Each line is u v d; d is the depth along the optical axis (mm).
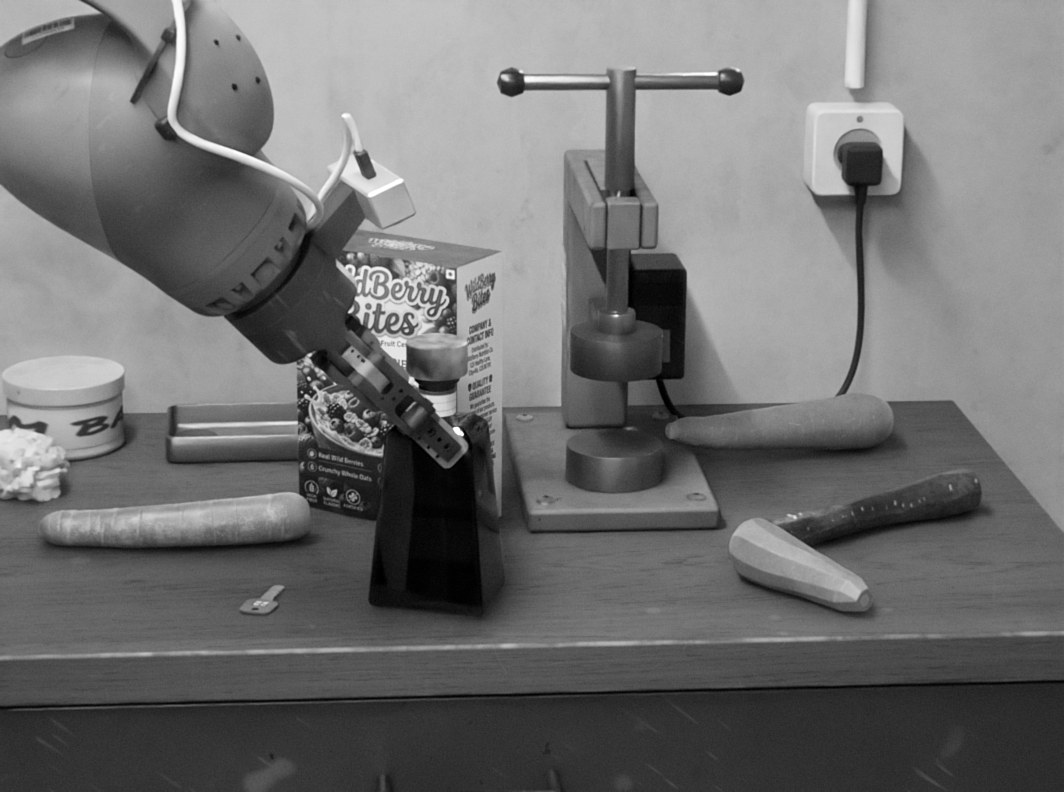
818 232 2055
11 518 1793
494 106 2002
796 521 1733
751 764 1616
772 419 1921
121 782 1584
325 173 2007
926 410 2069
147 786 1587
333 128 1997
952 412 2064
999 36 2019
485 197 2023
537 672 1579
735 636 1588
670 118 2017
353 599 1645
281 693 1569
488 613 1623
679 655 1583
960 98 2031
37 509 1812
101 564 1704
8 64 1436
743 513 1817
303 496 1822
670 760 1611
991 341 2094
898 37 2013
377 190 1504
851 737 1617
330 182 1547
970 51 2021
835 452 1958
